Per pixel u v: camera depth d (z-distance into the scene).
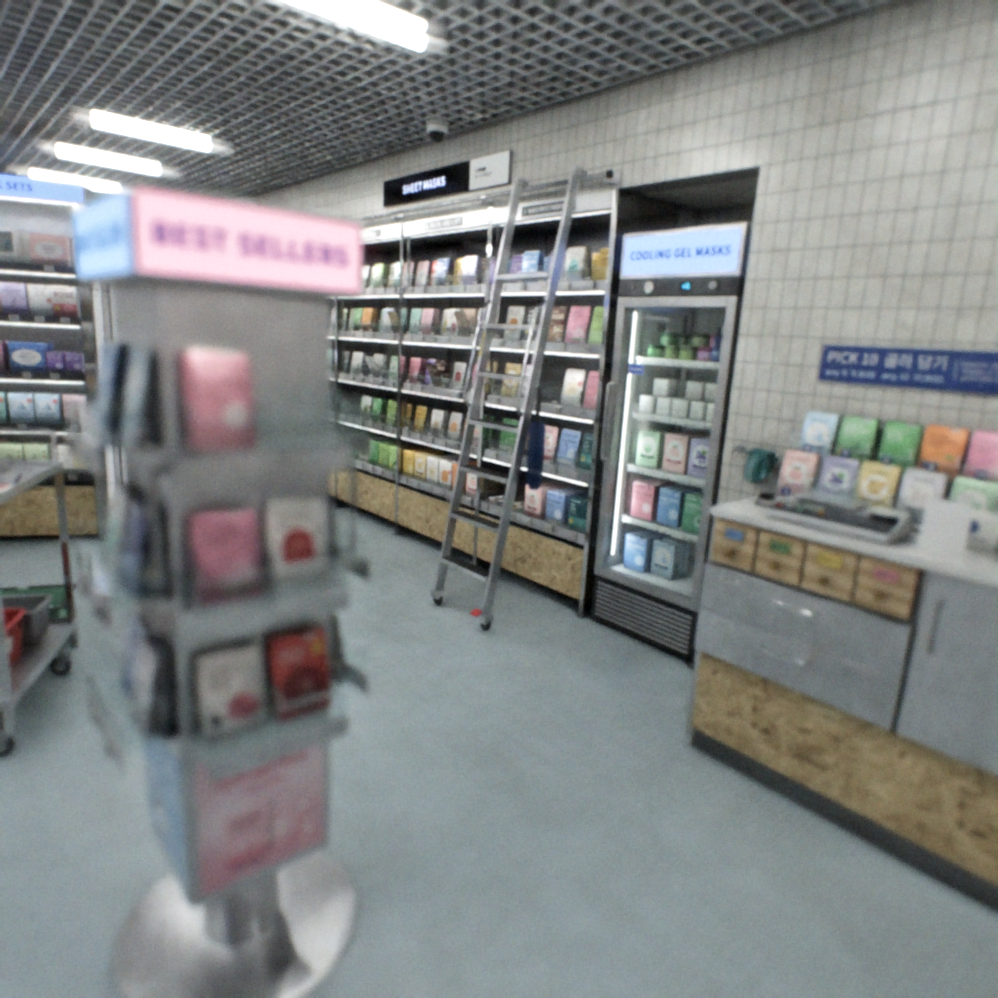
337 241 1.270
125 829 1.951
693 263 2.917
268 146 4.470
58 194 3.959
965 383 2.216
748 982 1.584
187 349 1.183
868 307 2.418
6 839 1.889
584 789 2.239
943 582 1.799
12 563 3.973
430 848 1.944
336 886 1.778
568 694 2.840
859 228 2.412
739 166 2.718
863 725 2.015
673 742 2.536
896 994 1.575
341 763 2.303
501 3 2.400
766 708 2.245
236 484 1.286
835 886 1.887
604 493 3.429
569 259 3.508
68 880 1.764
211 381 1.199
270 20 2.634
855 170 2.402
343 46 2.868
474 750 2.418
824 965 1.640
